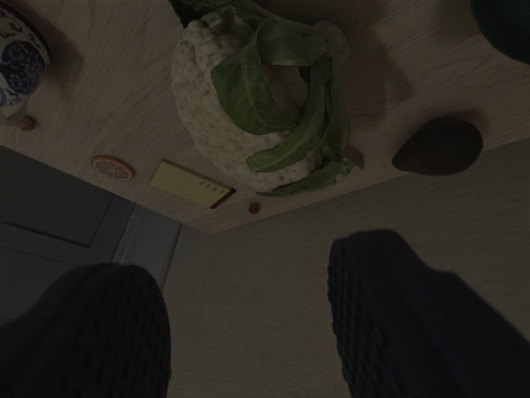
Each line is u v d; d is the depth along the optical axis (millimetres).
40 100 378
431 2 223
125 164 493
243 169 208
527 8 200
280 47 146
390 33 248
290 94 175
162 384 59
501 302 318
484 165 398
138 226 1925
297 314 509
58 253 1453
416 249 412
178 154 453
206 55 157
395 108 320
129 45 290
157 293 62
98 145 457
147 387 52
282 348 498
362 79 292
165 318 66
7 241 1321
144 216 1977
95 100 366
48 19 274
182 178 506
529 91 280
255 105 153
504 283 324
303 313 501
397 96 305
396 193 478
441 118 324
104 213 1686
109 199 1731
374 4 229
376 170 427
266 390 482
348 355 54
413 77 283
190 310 759
